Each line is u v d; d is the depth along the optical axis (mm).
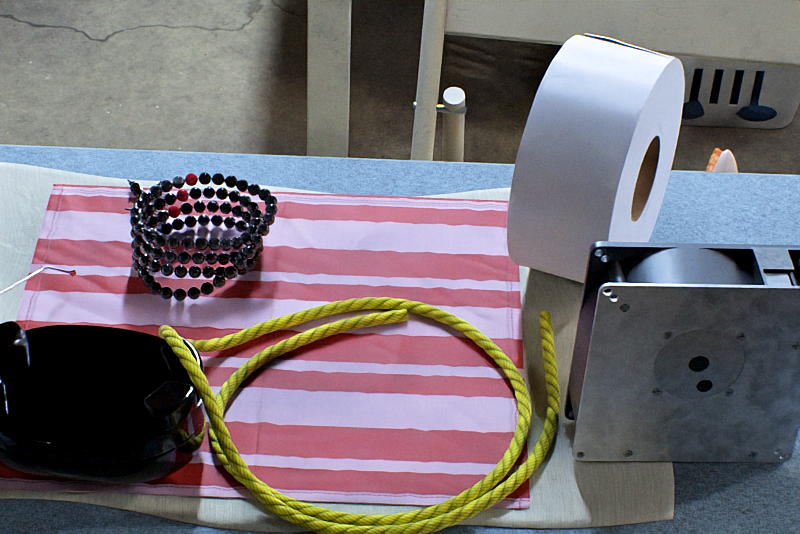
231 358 1119
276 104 2938
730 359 1019
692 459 1061
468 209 1241
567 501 1036
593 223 1095
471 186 1264
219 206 1208
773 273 1004
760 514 1035
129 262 1186
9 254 1190
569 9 1932
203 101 2938
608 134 1087
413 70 3027
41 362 1045
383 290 1173
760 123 2919
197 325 1140
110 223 1217
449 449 1065
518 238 1124
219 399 1079
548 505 1034
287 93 2963
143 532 1009
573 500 1037
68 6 3145
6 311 1147
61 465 1004
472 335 1133
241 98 2948
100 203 1233
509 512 1028
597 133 1089
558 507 1033
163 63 3019
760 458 1064
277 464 1051
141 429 1006
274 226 1219
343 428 1075
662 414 1040
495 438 1073
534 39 1940
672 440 1052
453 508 1022
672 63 1133
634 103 1091
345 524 1013
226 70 3009
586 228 1099
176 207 1200
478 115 2932
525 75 3026
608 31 1932
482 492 1031
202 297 1162
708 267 1001
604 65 1115
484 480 1036
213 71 3005
